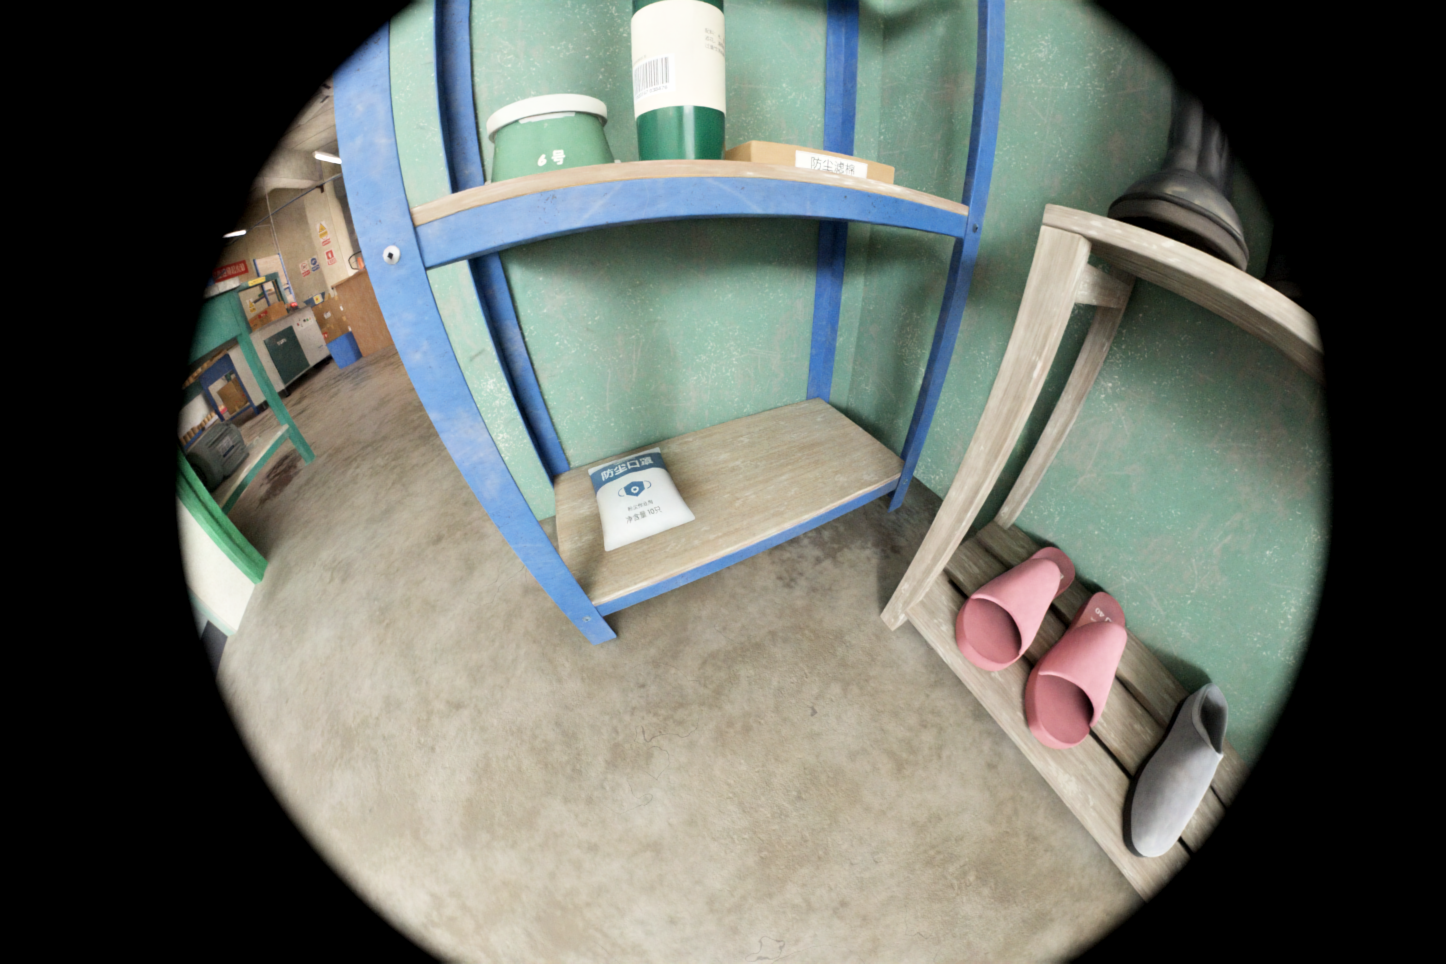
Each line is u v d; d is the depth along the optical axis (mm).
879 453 618
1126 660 301
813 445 635
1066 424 369
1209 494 220
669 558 442
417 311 148
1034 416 437
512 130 149
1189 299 186
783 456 610
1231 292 67
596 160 190
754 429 676
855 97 370
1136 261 136
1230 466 190
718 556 455
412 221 118
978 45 190
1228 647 186
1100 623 287
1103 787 193
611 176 166
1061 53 158
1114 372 308
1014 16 163
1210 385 198
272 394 574
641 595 425
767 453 616
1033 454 428
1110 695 273
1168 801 123
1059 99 203
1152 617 302
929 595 425
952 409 579
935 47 281
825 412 728
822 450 624
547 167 171
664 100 165
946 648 365
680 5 115
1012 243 368
